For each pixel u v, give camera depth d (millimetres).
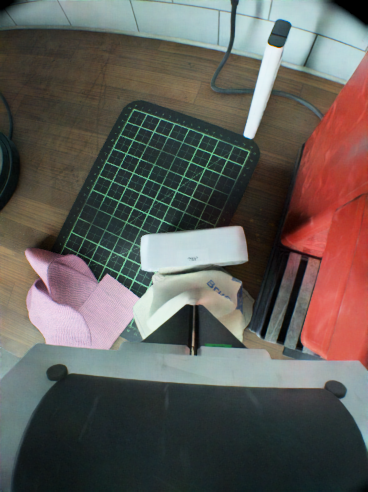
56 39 464
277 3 303
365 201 150
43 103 450
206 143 404
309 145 319
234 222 391
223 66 417
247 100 406
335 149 220
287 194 376
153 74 430
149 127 417
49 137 441
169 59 430
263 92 293
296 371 77
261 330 342
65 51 458
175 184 403
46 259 376
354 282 136
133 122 421
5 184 424
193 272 381
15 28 482
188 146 407
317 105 393
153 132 416
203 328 128
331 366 79
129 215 407
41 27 470
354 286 135
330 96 391
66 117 441
